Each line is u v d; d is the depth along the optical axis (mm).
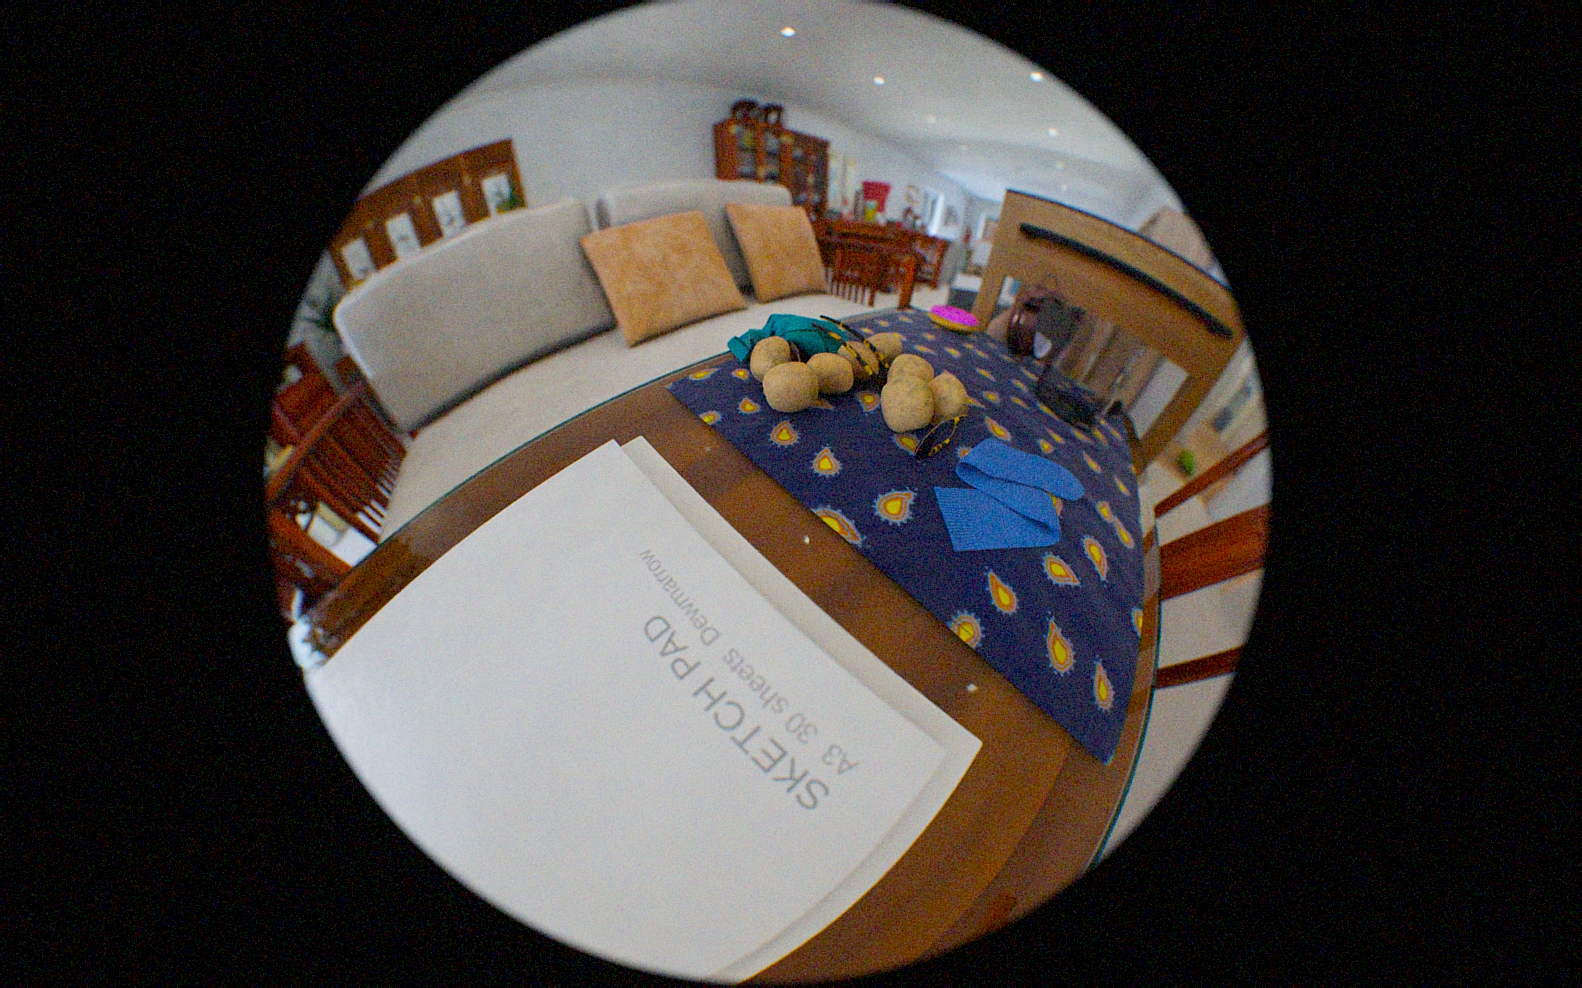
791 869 57
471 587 132
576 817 64
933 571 159
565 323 718
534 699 97
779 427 252
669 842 63
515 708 92
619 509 175
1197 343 212
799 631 126
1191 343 225
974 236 6237
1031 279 475
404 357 422
